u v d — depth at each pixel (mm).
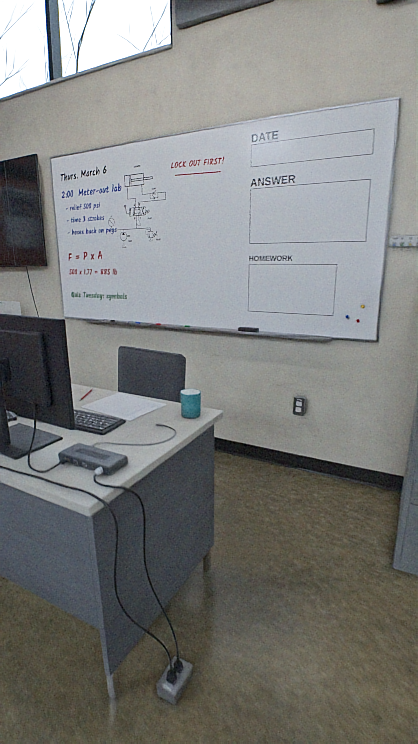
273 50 2103
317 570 1744
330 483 2453
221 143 2346
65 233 3073
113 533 1090
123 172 2704
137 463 1167
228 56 2218
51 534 1109
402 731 1104
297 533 1993
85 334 3243
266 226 2342
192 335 2773
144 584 1265
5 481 1100
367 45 1902
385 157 1977
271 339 2511
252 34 2131
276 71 2123
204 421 1482
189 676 1260
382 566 1760
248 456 2787
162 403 1669
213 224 2493
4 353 1208
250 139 2263
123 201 2759
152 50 2389
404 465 2311
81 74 2670
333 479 2499
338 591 1626
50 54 2820
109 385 3253
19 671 1287
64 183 2963
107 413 1557
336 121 2039
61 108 2832
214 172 2409
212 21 2210
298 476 2539
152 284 2810
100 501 979
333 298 2263
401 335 2156
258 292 2463
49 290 3318
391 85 1899
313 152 2127
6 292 3581
